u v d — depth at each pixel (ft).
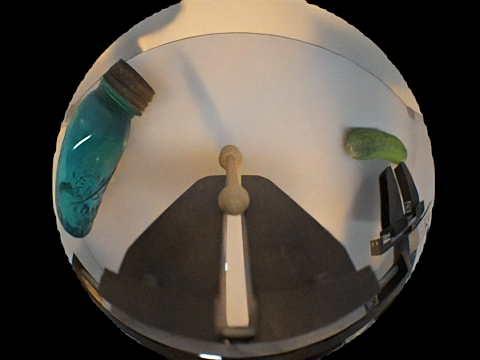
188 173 0.548
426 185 0.464
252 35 0.394
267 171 0.574
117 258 0.657
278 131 0.532
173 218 0.193
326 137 0.552
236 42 0.404
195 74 0.438
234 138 0.527
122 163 0.503
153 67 0.397
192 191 0.253
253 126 0.520
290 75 0.466
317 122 0.531
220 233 0.175
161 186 0.552
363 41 0.168
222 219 0.197
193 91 0.459
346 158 0.589
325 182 0.613
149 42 0.293
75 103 0.288
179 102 0.466
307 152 0.565
